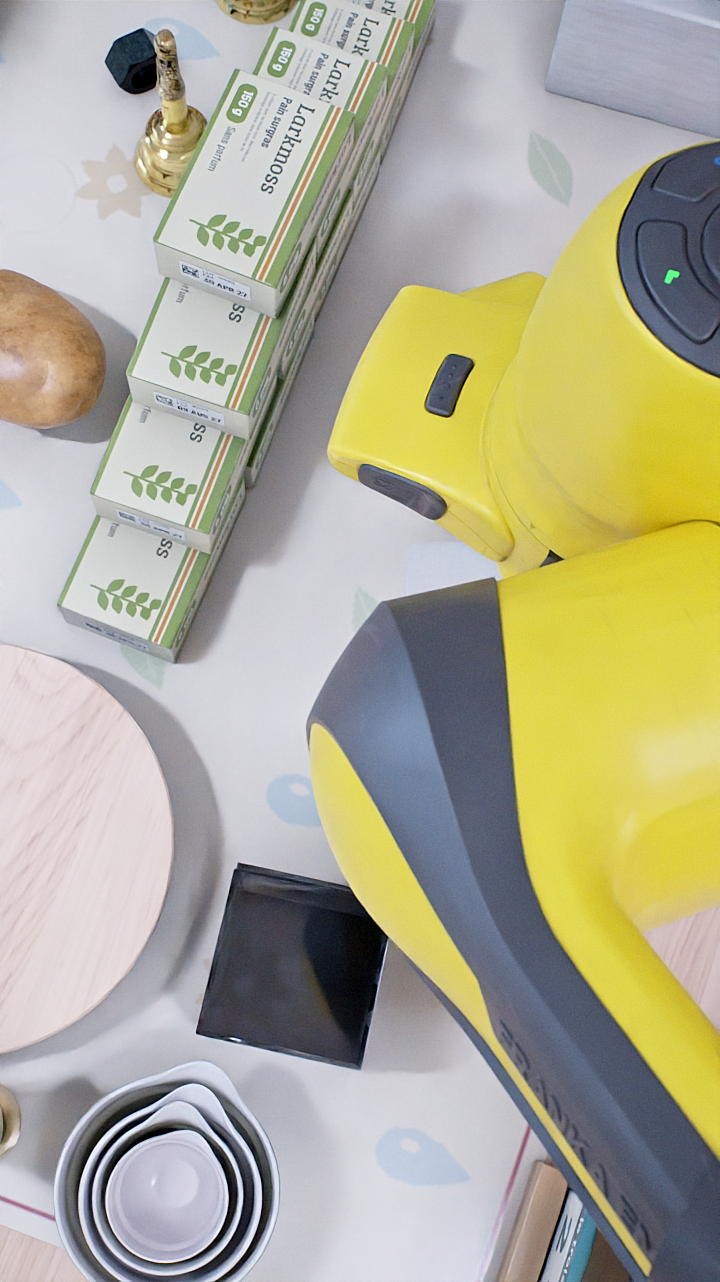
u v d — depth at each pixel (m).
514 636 0.393
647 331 0.374
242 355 0.802
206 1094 0.760
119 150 0.946
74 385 0.849
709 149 0.394
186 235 0.777
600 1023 0.343
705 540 0.411
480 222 0.942
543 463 0.451
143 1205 0.786
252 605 0.883
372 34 0.888
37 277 0.925
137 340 0.918
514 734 0.379
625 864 0.383
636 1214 0.332
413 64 0.940
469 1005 0.385
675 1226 0.314
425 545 0.667
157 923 0.841
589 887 0.367
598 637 0.391
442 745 0.376
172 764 0.861
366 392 0.527
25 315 0.850
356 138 0.833
